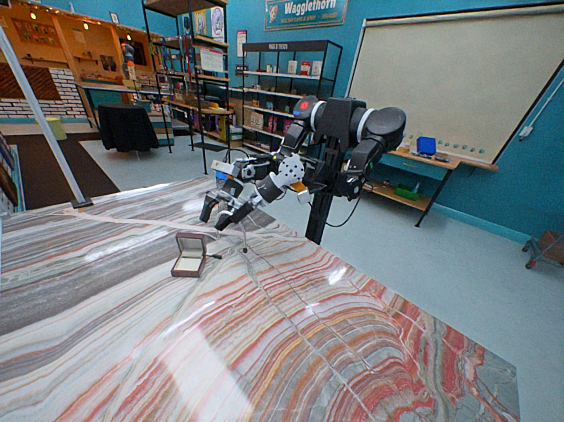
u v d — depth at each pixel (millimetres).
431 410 371
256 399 356
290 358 417
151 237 676
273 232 778
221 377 377
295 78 3715
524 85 2136
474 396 397
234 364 396
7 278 494
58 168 2782
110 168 2983
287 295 545
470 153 2583
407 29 2597
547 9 1885
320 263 664
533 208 2348
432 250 2162
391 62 2816
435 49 2488
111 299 479
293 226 2245
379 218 2632
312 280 599
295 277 601
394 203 3093
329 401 365
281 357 416
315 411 351
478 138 2491
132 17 4900
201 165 3520
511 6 2027
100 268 549
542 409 1062
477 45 2258
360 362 425
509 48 2123
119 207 801
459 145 2628
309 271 628
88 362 373
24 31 5432
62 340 397
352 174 614
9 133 3782
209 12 4697
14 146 3274
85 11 4376
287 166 439
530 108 2173
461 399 391
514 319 1527
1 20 5144
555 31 1918
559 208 2220
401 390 392
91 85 3890
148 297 494
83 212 748
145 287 516
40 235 626
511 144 2297
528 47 2044
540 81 2063
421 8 2412
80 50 6249
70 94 4742
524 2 1943
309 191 469
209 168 3443
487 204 2601
